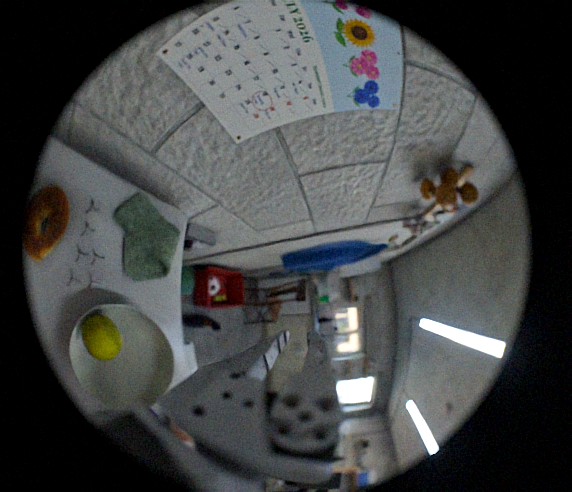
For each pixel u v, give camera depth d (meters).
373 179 0.287
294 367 1.675
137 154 0.146
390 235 0.810
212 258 0.870
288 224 0.530
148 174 0.202
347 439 0.745
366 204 0.403
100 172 0.092
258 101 0.128
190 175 0.246
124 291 0.142
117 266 0.137
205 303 1.023
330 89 0.105
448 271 0.640
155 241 0.198
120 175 0.165
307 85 0.104
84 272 0.075
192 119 0.133
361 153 0.217
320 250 0.984
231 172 0.264
